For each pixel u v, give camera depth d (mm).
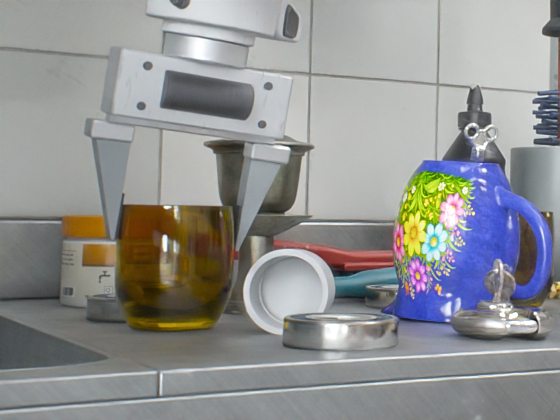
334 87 1263
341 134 1265
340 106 1265
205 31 824
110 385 622
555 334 849
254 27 828
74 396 612
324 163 1253
